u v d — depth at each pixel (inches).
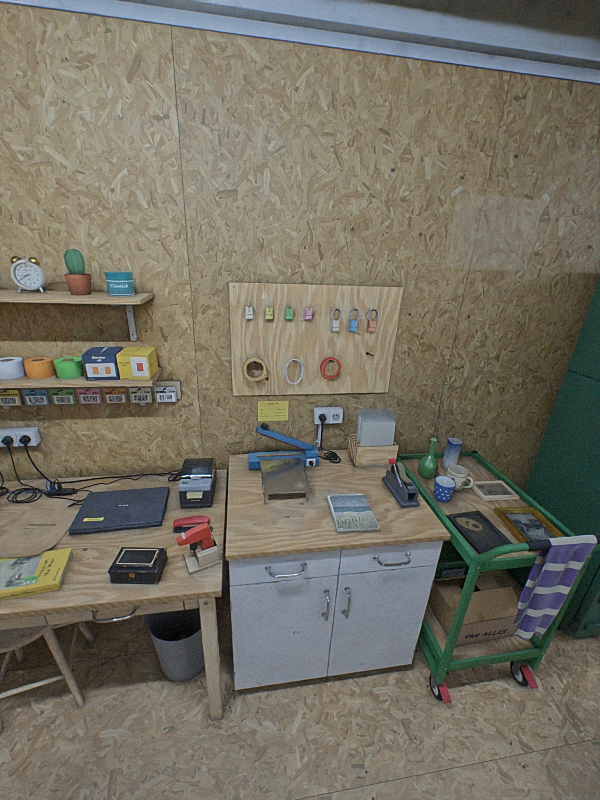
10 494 59.83
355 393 68.66
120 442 65.19
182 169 50.42
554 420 73.58
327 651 58.35
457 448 68.97
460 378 70.95
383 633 58.76
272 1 43.20
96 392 60.08
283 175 52.60
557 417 72.86
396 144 53.27
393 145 53.26
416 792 50.56
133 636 69.28
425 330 65.75
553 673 66.02
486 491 64.49
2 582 43.24
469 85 51.75
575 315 69.35
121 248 53.08
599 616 68.93
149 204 51.45
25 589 42.55
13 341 55.80
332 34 46.96
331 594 53.09
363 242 58.02
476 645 60.83
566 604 55.33
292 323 60.97
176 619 68.06
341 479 62.59
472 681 64.22
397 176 54.98
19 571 44.78
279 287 58.31
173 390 62.01
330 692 61.72
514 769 53.27
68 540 51.32
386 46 48.32
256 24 45.42
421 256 60.34
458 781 51.80
